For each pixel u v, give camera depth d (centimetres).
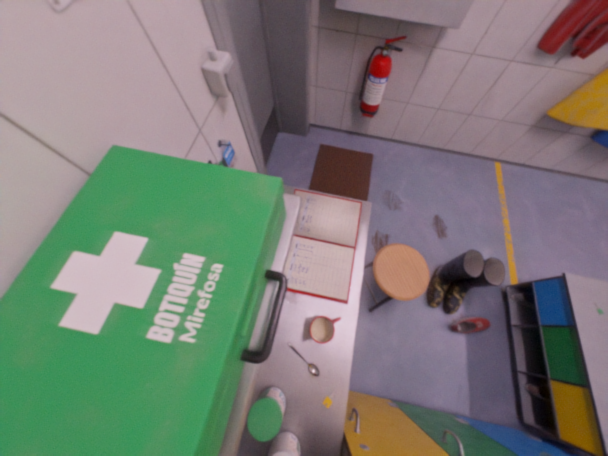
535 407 131.8
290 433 67.7
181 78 47.4
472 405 136.6
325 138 212.7
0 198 25.0
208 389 22.5
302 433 68.4
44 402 21.6
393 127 201.9
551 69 140.7
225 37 58.4
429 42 140.7
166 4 40.4
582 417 104.2
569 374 112.5
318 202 98.3
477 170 206.3
